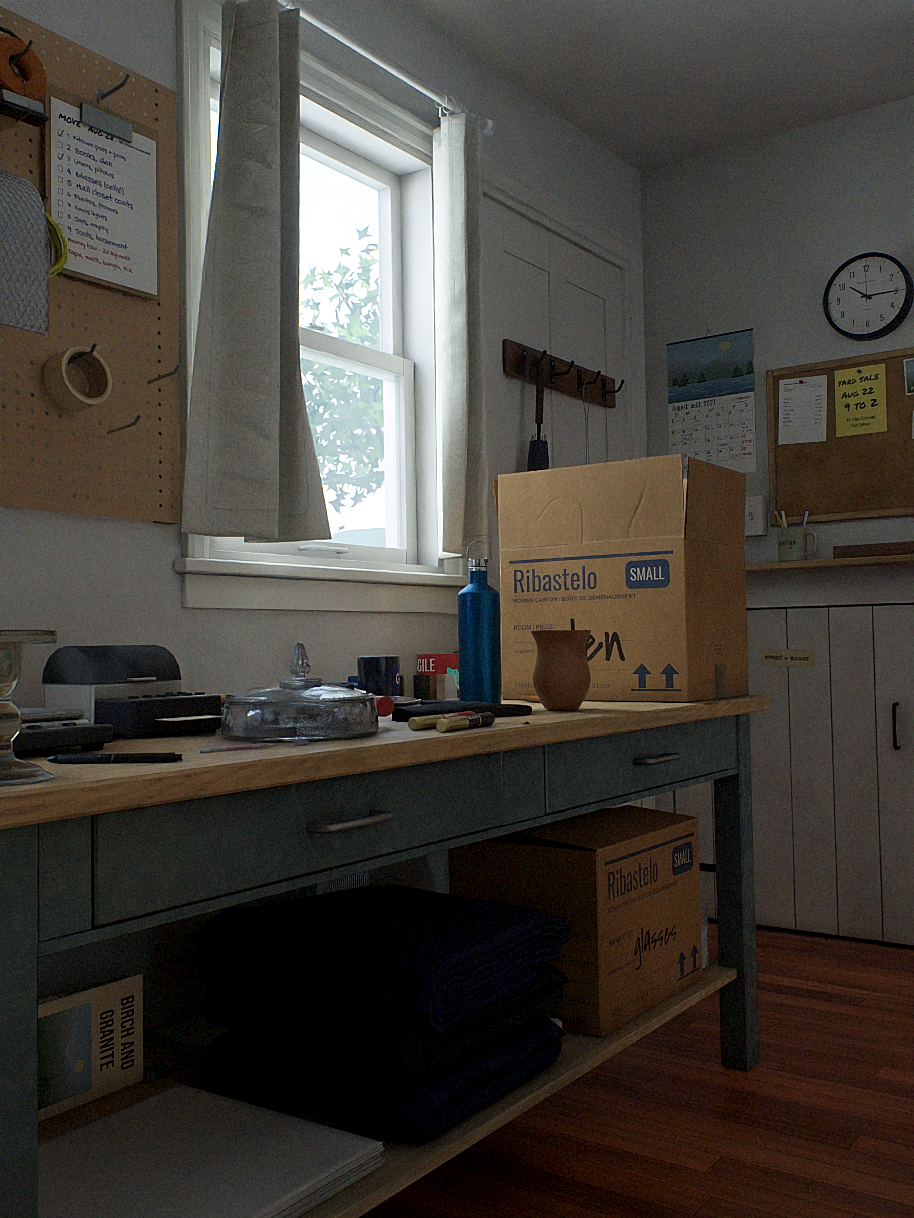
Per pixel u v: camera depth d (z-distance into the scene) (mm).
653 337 3655
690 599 2165
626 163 3617
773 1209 1744
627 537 2220
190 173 2126
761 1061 2352
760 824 3425
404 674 2615
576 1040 1910
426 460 2762
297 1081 1618
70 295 1891
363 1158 1431
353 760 1312
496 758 1608
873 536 3247
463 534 2668
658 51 2941
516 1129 2043
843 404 3291
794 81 3113
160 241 2048
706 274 3555
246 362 2094
